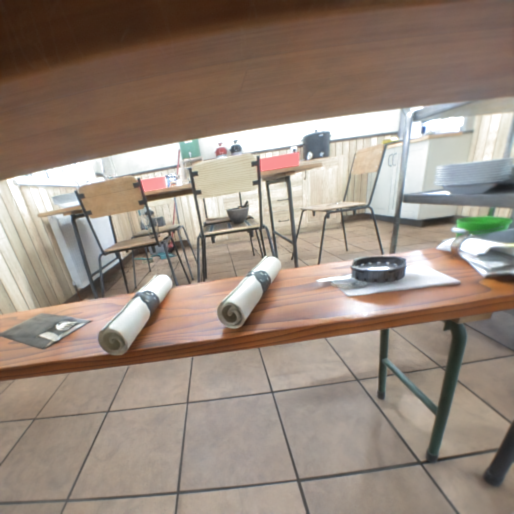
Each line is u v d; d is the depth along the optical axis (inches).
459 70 6.48
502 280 15.32
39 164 9.78
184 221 143.97
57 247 74.88
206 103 6.69
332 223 129.65
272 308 16.92
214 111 7.47
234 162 46.86
